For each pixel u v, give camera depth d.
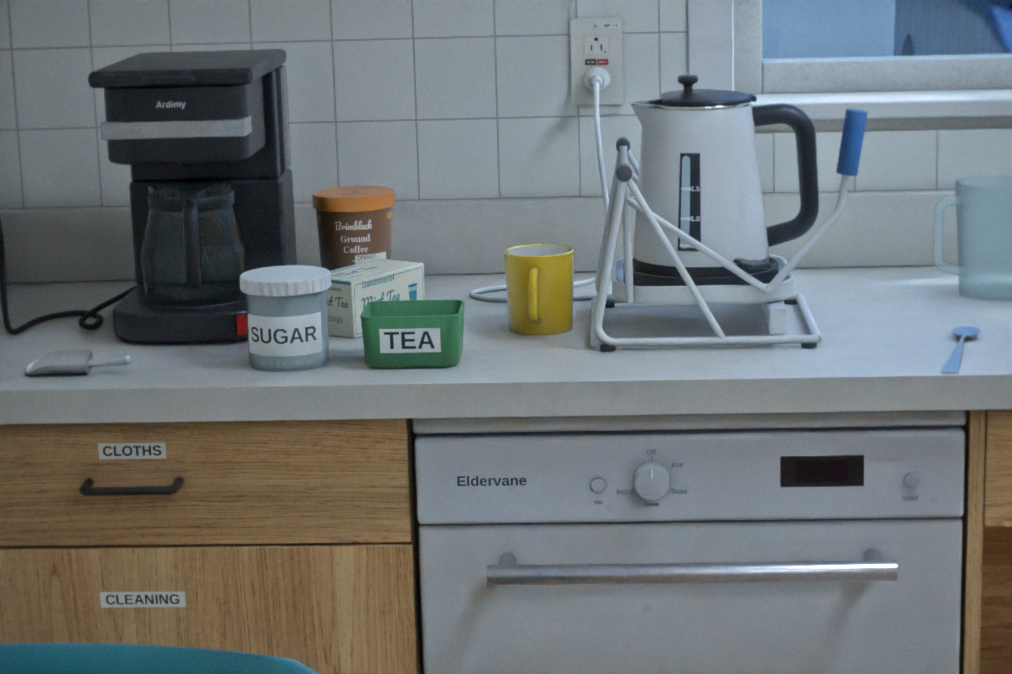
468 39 2.789
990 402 2.219
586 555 2.309
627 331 2.468
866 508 2.279
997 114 2.765
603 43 2.776
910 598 2.303
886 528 2.287
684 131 2.377
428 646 2.341
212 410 2.261
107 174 2.852
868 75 2.879
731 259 2.395
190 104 2.397
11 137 2.847
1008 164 2.792
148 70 2.395
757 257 2.418
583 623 2.327
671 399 2.235
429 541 2.314
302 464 2.306
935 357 2.296
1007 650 2.587
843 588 2.304
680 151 2.382
